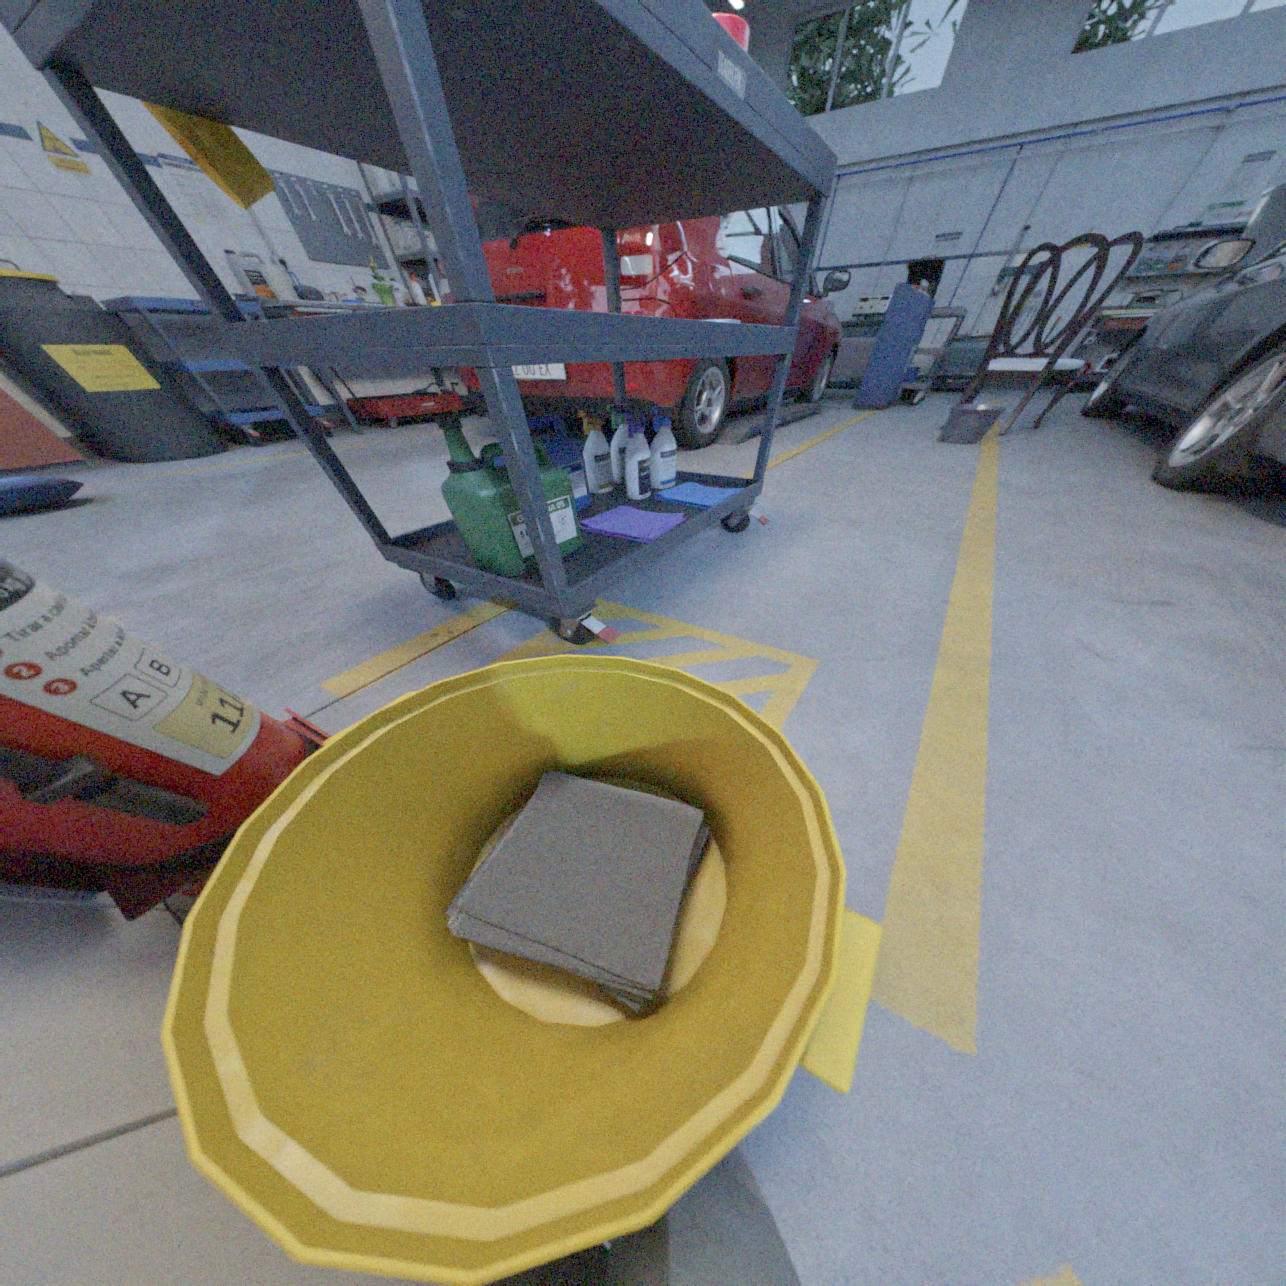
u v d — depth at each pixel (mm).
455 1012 306
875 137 4486
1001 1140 309
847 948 195
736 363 2267
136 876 306
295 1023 201
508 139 523
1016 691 707
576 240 1649
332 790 284
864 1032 358
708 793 450
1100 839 495
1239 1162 299
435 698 340
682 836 417
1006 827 509
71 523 1492
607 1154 155
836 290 2847
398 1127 177
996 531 1313
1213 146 3678
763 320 2285
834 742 621
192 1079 155
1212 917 426
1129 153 3883
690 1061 205
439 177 294
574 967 334
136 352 2115
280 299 2408
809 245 786
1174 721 647
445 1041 263
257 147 2396
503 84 415
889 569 1099
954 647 812
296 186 2569
